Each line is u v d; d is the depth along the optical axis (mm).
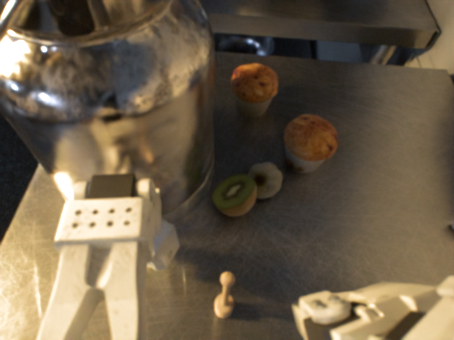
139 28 237
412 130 523
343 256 404
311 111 539
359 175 472
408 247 414
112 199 204
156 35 245
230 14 669
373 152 496
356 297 184
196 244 407
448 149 503
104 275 185
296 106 544
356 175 471
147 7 227
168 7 254
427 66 704
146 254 205
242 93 479
